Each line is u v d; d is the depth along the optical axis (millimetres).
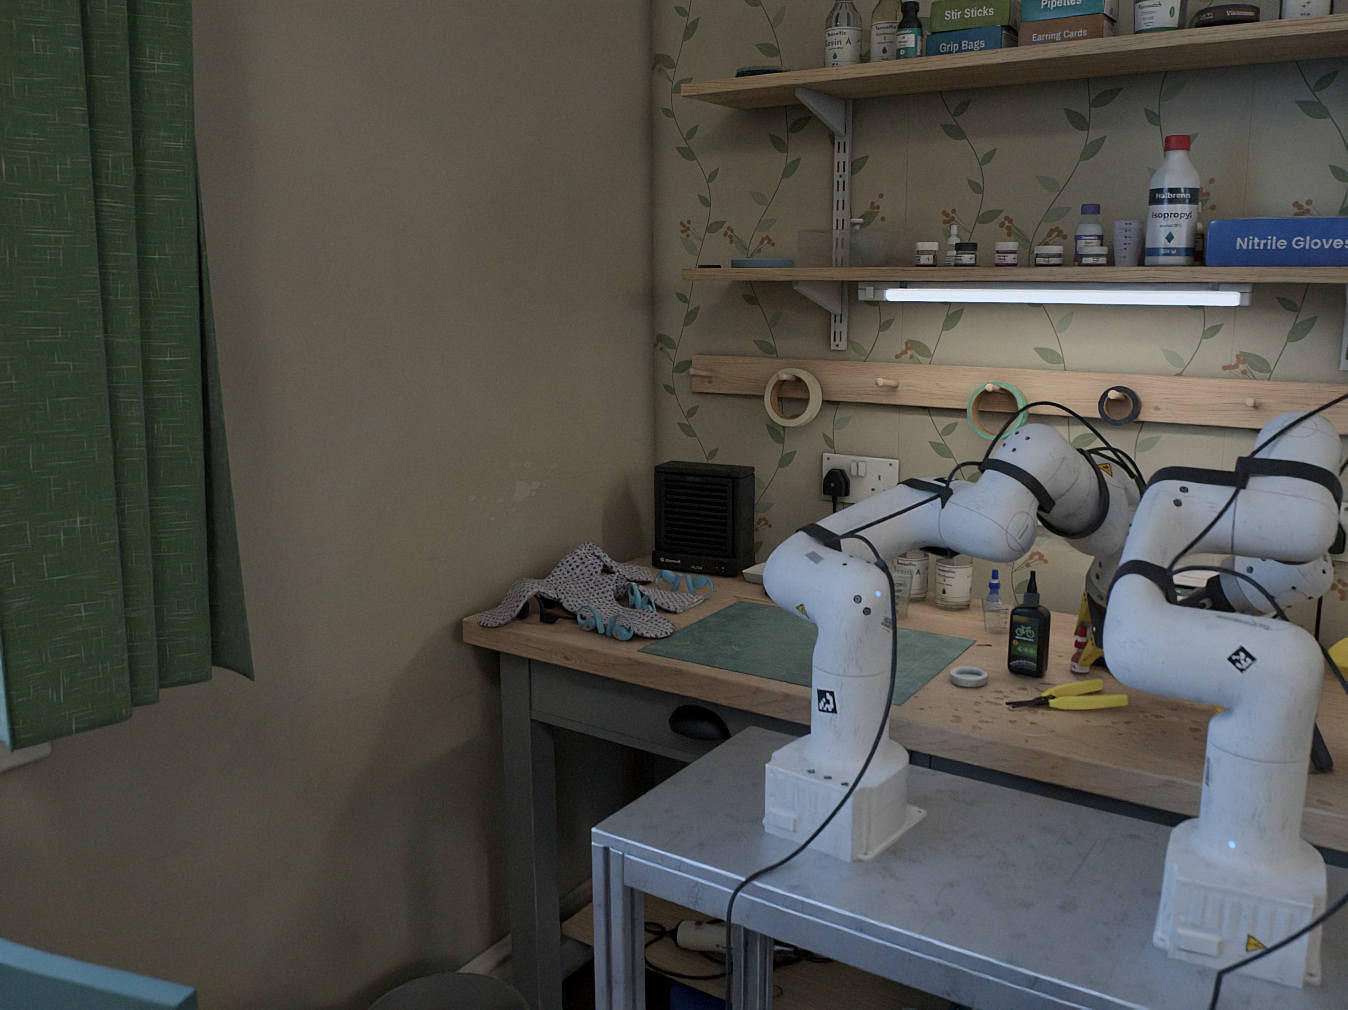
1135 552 1026
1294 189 1553
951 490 1237
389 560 1697
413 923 1820
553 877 1873
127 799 1378
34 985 681
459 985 1727
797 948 1815
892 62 1642
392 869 1769
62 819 1311
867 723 1128
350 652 1652
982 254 1815
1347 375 1554
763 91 1802
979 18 1627
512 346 1871
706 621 1744
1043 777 1274
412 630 1751
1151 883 1055
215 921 1503
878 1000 1772
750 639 1657
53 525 1076
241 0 1390
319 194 1520
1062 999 914
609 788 2242
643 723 1651
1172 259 1523
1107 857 1104
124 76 1078
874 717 1130
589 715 1709
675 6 2053
